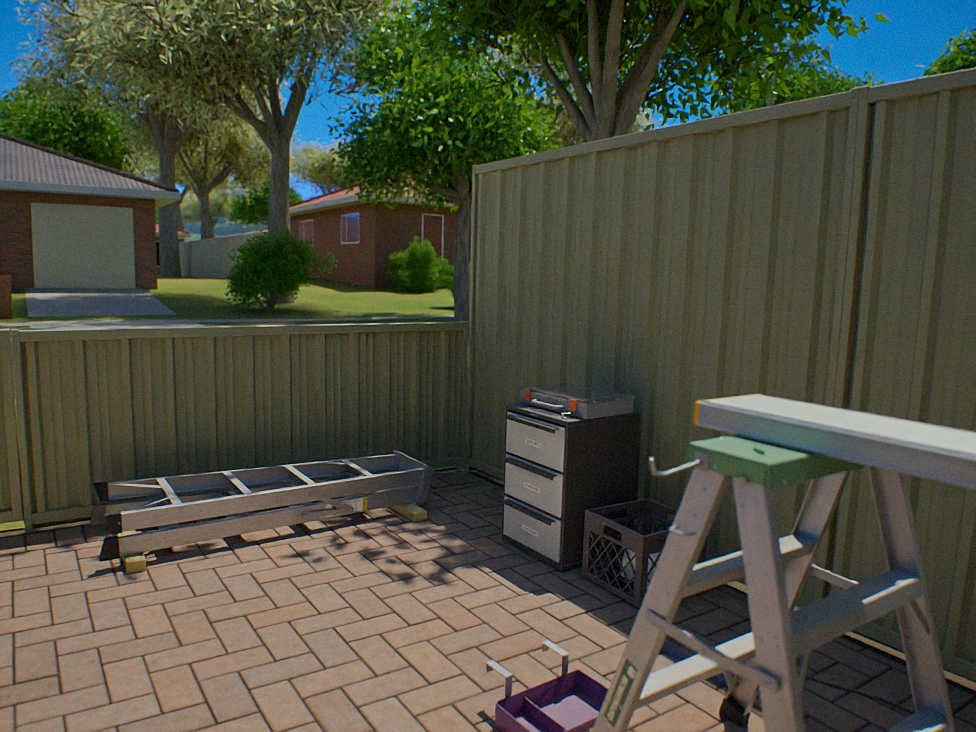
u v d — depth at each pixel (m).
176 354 3.385
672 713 1.935
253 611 2.463
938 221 2.061
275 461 3.726
